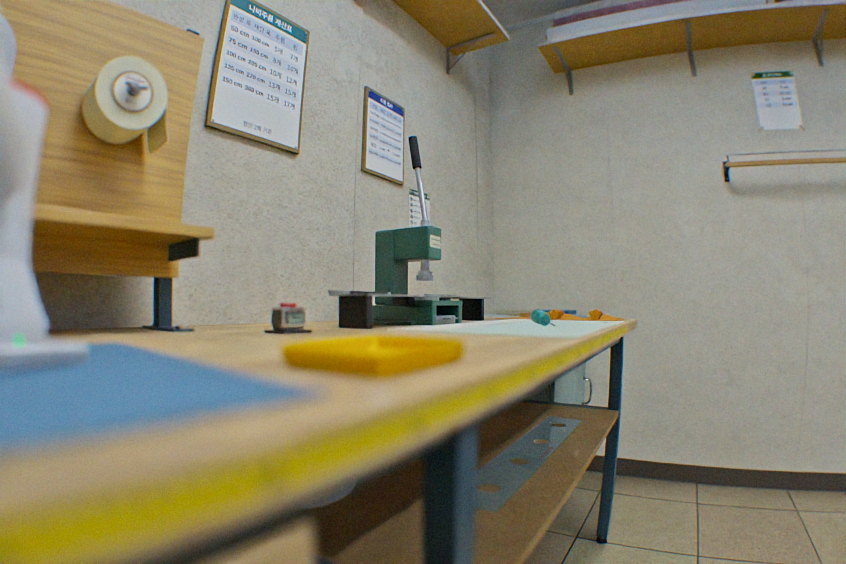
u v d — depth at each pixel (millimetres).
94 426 138
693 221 1728
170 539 115
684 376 1747
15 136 202
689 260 1742
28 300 262
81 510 92
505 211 2259
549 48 1843
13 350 229
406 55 1609
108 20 571
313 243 1222
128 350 382
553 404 1423
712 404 1669
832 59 1292
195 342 509
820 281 1404
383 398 228
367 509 673
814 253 1418
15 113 193
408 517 648
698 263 1719
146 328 749
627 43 1717
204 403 192
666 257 1802
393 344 429
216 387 233
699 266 1716
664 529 1331
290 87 1107
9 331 234
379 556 529
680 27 1517
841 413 1327
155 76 590
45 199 526
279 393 225
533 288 2171
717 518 1337
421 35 1704
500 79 2265
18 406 150
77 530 90
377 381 279
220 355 391
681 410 1748
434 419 252
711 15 1384
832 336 1369
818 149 1382
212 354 396
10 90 176
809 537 1052
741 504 1405
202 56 881
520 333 704
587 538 1345
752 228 1577
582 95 2007
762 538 1130
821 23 1195
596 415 1251
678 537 1259
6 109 173
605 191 1960
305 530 220
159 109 604
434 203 1786
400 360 302
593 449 947
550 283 2121
